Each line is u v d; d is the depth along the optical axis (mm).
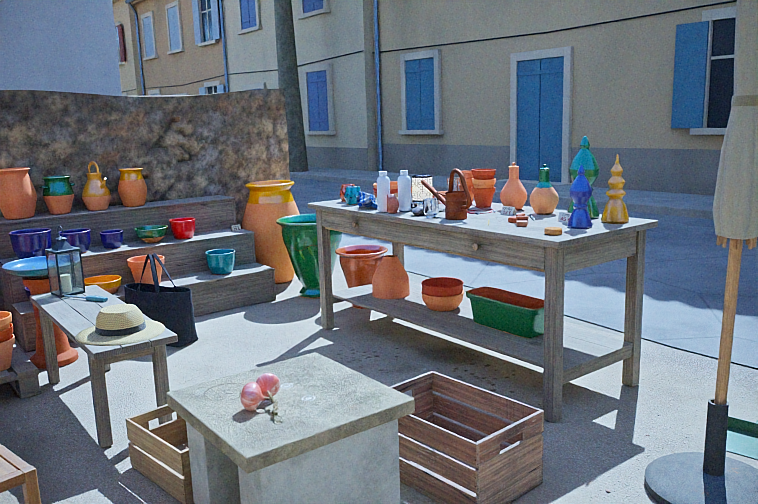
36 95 4751
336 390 2286
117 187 5186
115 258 4616
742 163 2088
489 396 2579
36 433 3008
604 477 2491
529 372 3514
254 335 4274
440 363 3685
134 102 5150
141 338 2794
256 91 5749
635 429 2855
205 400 2240
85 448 2854
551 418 2933
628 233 3095
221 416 2115
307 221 5295
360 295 4264
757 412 2973
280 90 5874
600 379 3391
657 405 3075
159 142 5342
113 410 3225
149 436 2514
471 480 2219
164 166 5360
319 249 4249
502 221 3266
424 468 2570
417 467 2417
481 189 3716
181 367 3757
